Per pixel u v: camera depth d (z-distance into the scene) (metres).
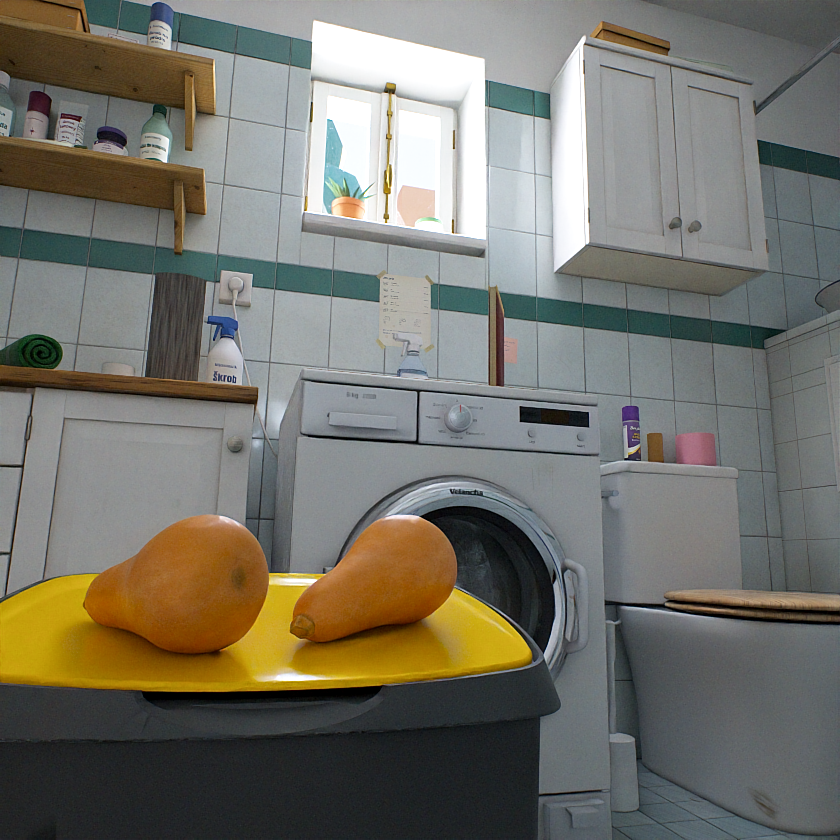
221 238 1.791
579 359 2.019
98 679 0.290
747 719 1.406
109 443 1.276
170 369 1.372
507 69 2.162
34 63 1.668
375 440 1.280
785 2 2.368
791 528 2.059
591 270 2.028
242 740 0.293
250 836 0.287
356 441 1.210
